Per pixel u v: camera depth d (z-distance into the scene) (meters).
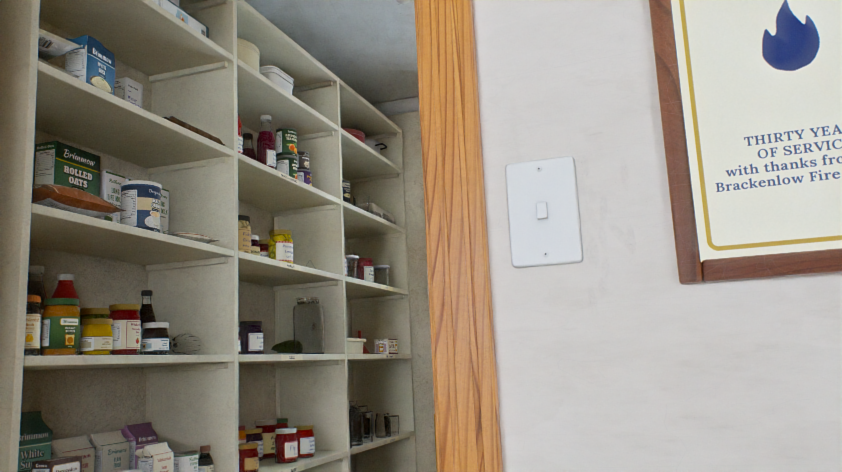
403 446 3.384
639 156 0.771
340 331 2.781
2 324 1.411
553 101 0.811
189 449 2.071
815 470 0.677
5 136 1.484
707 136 0.737
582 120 0.797
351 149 3.168
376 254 3.576
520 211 0.795
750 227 0.712
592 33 0.808
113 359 1.626
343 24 2.817
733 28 0.744
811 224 0.695
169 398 2.118
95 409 1.960
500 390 0.781
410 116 3.653
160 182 2.246
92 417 1.947
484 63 0.845
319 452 2.679
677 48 0.760
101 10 1.887
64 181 1.798
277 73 2.626
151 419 2.127
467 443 0.766
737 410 0.705
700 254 0.723
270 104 2.593
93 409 1.953
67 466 1.534
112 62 1.831
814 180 0.700
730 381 0.711
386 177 3.603
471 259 0.794
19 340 1.401
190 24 2.118
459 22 0.843
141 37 2.043
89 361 1.560
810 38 0.720
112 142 1.991
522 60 0.830
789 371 0.696
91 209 1.642
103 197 1.926
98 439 1.861
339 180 2.881
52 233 1.670
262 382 2.750
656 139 0.768
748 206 0.715
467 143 0.817
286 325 2.859
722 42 0.746
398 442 3.395
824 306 0.694
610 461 0.735
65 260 1.914
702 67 0.749
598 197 0.779
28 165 1.463
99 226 1.627
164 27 1.991
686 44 0.757
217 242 2.146
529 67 0.826
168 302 2.170
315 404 2.768
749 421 0.700
